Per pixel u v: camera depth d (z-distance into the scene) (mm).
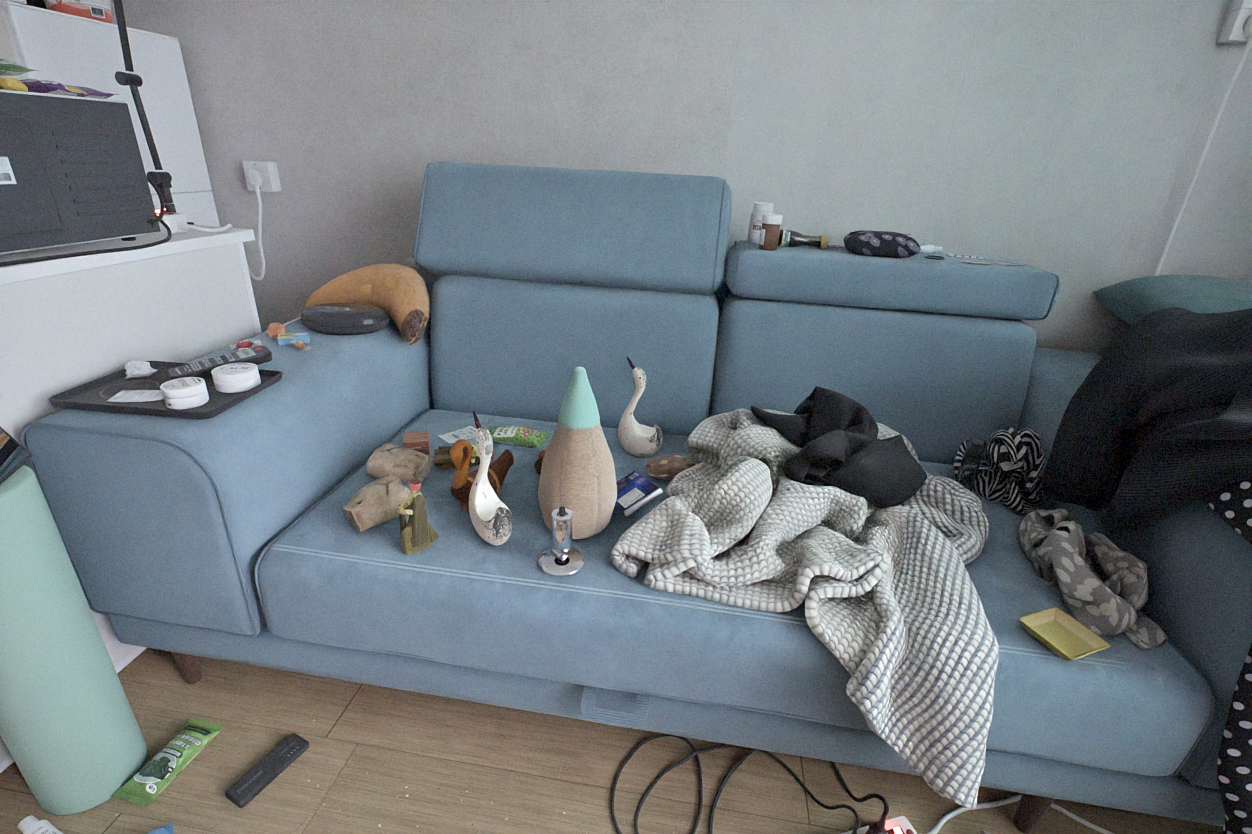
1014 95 1443
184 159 1702
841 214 1605
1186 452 900
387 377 1404
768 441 1173
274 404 1090
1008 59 1417
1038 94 1435
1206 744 866
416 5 1557
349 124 1703
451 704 1230
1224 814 916
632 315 1467
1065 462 1071
